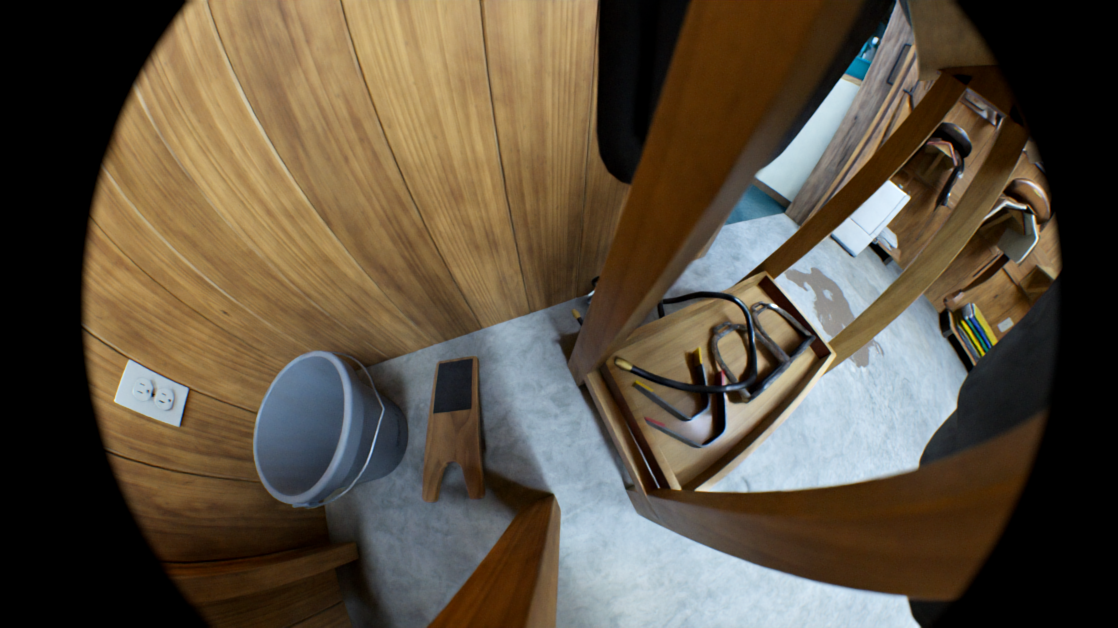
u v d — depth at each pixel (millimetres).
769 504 78
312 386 320
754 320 412
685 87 60
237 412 189
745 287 449
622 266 153
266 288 226
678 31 84
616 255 156
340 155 182
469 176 286
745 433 294
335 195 211
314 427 316
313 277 268
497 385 509
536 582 98
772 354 376
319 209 210
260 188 143
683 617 216
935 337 579
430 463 348
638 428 281
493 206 341
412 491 353
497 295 513
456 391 459
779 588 213
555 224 422
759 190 1272
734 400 328
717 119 56
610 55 103
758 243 883
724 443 288
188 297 127
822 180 822
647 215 111
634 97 135
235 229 147
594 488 388
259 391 254
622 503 370
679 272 123
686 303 665
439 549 292
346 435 230
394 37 122
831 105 639
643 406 327
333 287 302
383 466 325
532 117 255
